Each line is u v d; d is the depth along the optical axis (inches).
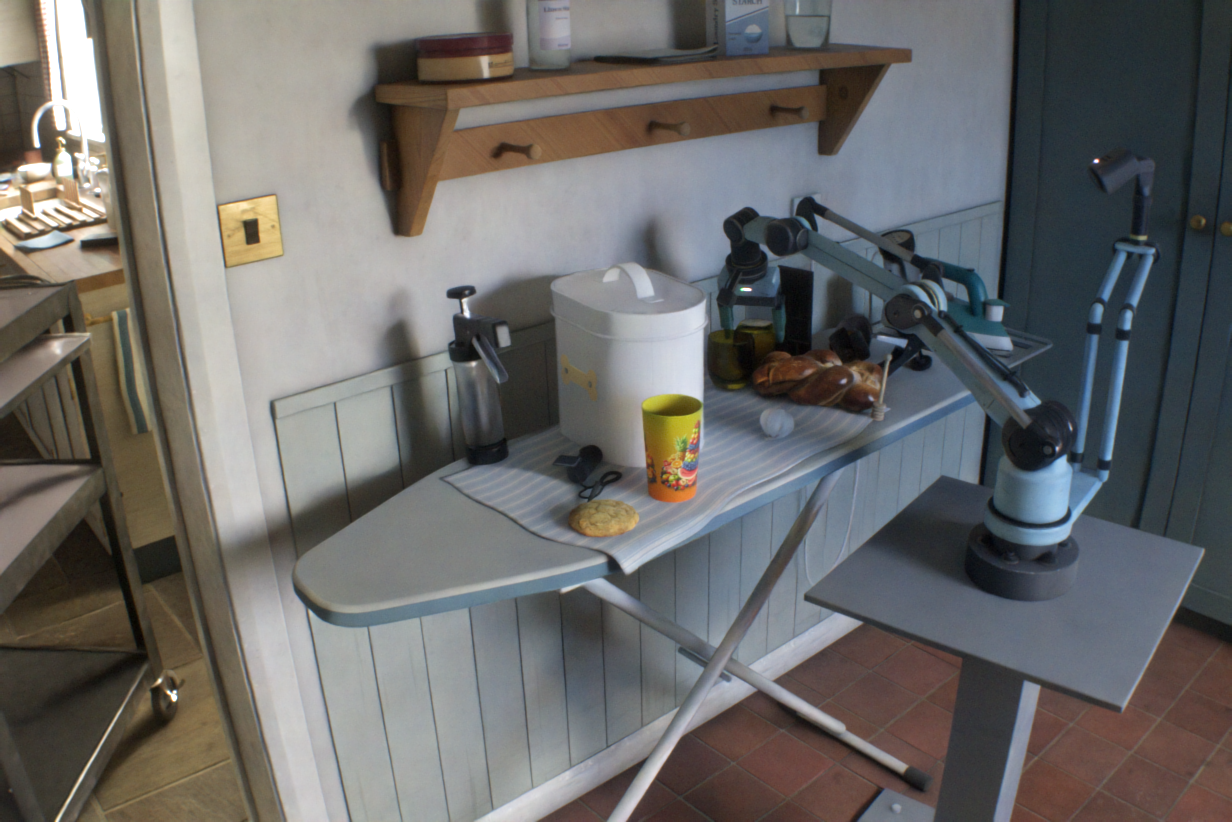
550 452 62.03
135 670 87.11
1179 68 84.55
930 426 103.81
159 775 85.36
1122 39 87.98
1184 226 88.53
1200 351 90.10
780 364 67.08
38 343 75.16
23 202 130.89
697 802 82.39
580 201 68.29
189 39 48.63
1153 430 96.24
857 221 87.66
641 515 54.60
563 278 63.55
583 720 81.91
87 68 172.43
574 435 63.00
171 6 47.54
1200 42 82.24
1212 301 87.94
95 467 81.81
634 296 59.56
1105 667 47.89
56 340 75.62
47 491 77.85
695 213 75.22
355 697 66.90
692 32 70.45
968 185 97.58
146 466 111.69
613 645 81.71
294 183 55.40
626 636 82.40
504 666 74.75
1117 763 82.37
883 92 85.54
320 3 53.34
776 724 91.03
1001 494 54.19
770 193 79.76
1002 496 54.11
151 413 59.72
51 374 70.22
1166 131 87.33
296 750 64.13
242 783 69.62
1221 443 90.81
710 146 74.41
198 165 50.82
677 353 57.83
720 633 90.26
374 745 68.96
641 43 67.91
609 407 59.08
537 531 53.26
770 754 87.37
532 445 62.89
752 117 75.22
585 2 64.19
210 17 49.78
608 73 57.43
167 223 50.92
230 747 68.78
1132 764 82.01
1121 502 100.90
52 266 107.04
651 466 55.48
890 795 80.99
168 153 49.75
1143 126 88.96
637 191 71.18
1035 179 99.04
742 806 81.69
